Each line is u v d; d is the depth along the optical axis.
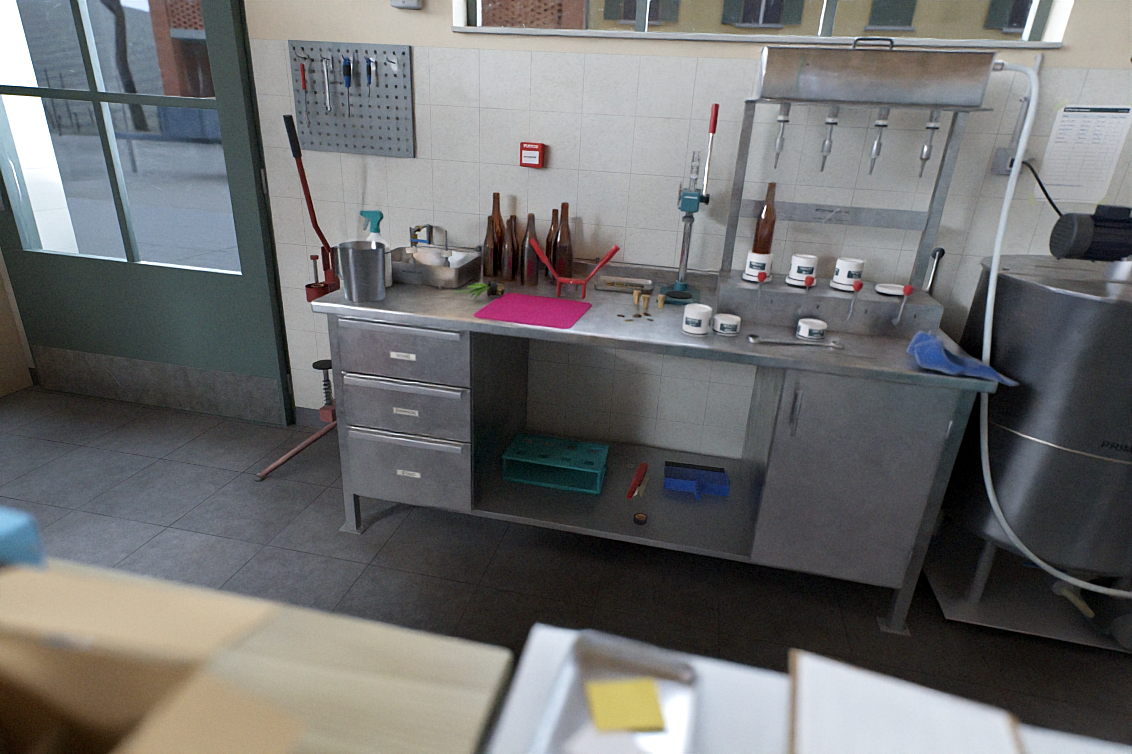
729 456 2.726
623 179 2.412
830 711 0.689
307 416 3.121
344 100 2.509
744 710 0.689
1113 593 1.997
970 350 1.997
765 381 2.206
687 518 2.262
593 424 2.808
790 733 0.663
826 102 1.834
